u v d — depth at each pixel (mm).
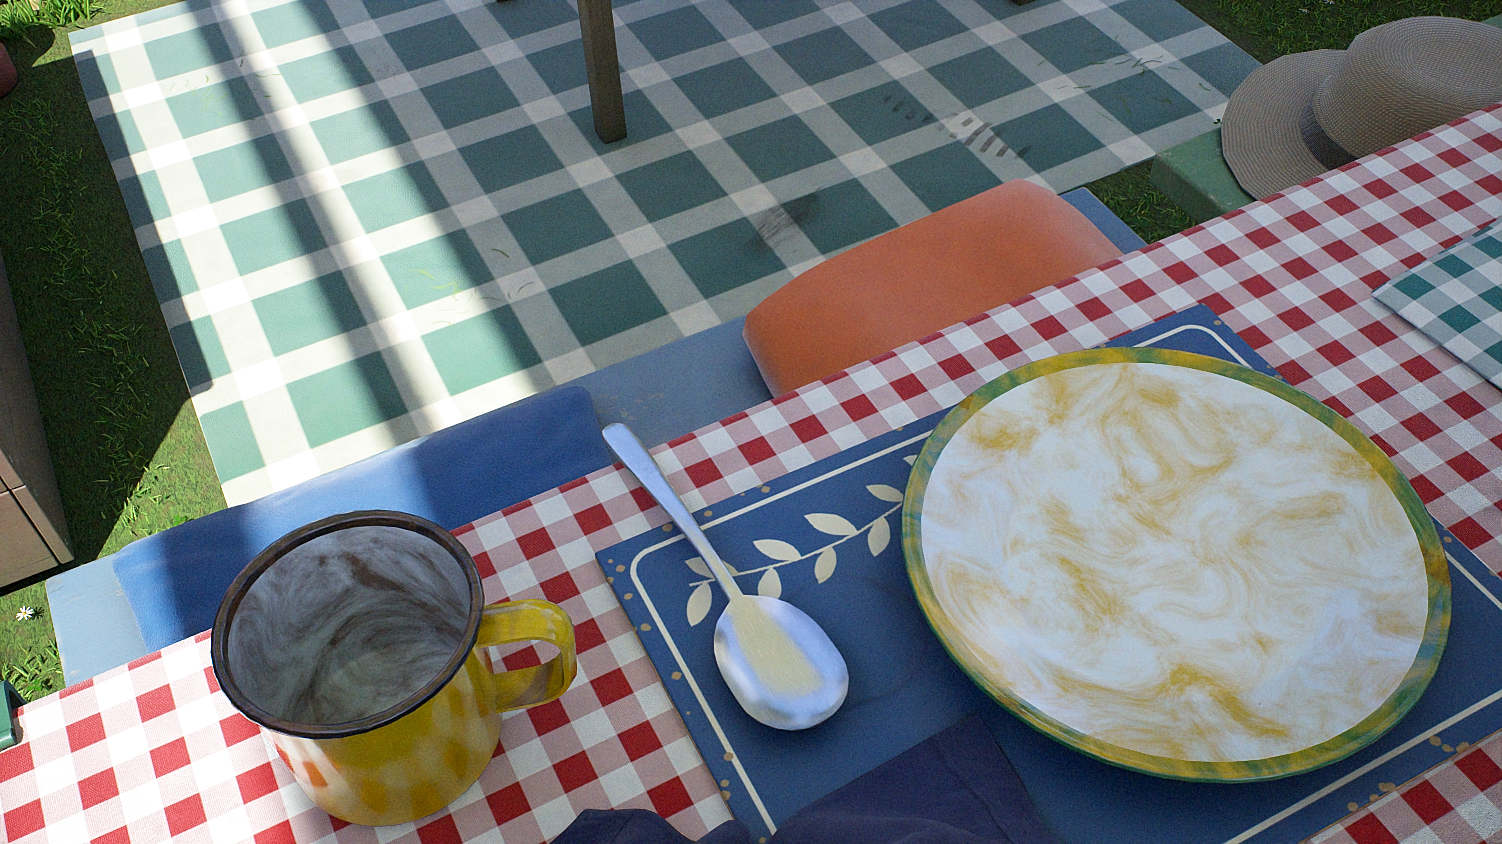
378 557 480
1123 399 572
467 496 873
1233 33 2089
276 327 1709
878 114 1971
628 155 1923
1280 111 1186
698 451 581
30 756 493
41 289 1773
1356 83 1092
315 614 486
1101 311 631
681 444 584
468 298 1735
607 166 1908
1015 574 526
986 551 529
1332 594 514
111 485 1549
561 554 547
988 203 1035
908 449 572
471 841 467
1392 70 1079
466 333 1692
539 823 471
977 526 535
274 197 1880
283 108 2020
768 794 470
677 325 1692
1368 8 2125
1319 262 649
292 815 475
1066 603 517
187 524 895
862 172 1883
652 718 496
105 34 2166
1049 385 572
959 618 497
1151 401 572
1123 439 568
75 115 2028
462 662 428
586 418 952
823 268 1004
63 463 1573
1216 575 524
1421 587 499
